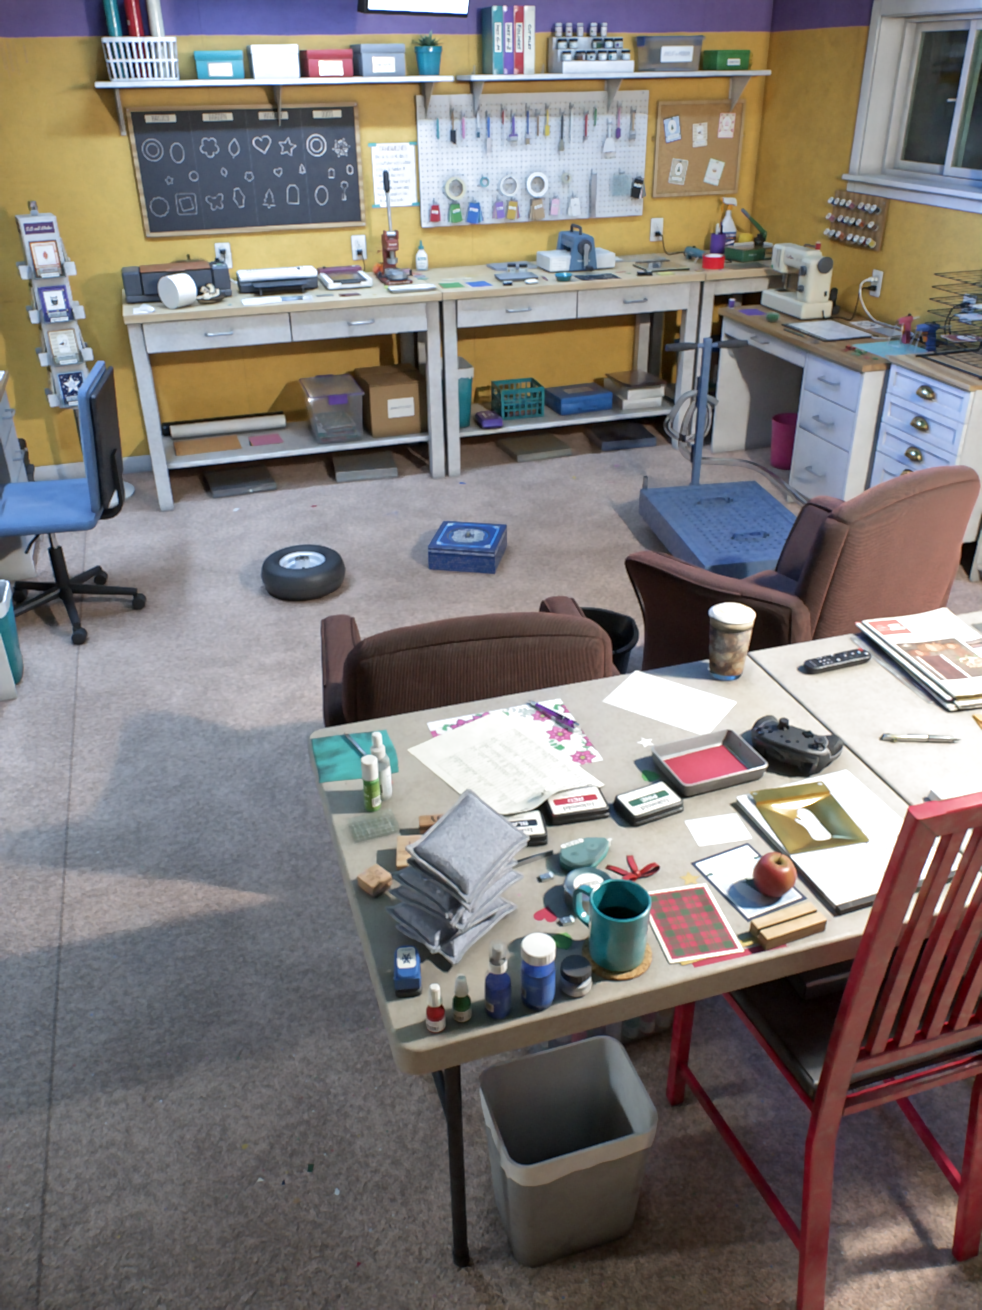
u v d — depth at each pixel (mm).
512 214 5263
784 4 5135
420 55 4704
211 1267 1801
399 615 3921
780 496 4937
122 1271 1797
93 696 3444
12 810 2919
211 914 2551
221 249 4968
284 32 4646
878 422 4318
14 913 2563
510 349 5650
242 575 4247
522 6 4694
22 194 4634
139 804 2936
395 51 4616
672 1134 2013
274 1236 1847
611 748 1859
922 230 4475
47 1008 2302
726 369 5278
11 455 4146
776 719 1861
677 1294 1752
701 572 2751
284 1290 1766
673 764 1807
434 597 4050
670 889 1540
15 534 3556
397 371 5248
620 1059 1821
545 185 5241
